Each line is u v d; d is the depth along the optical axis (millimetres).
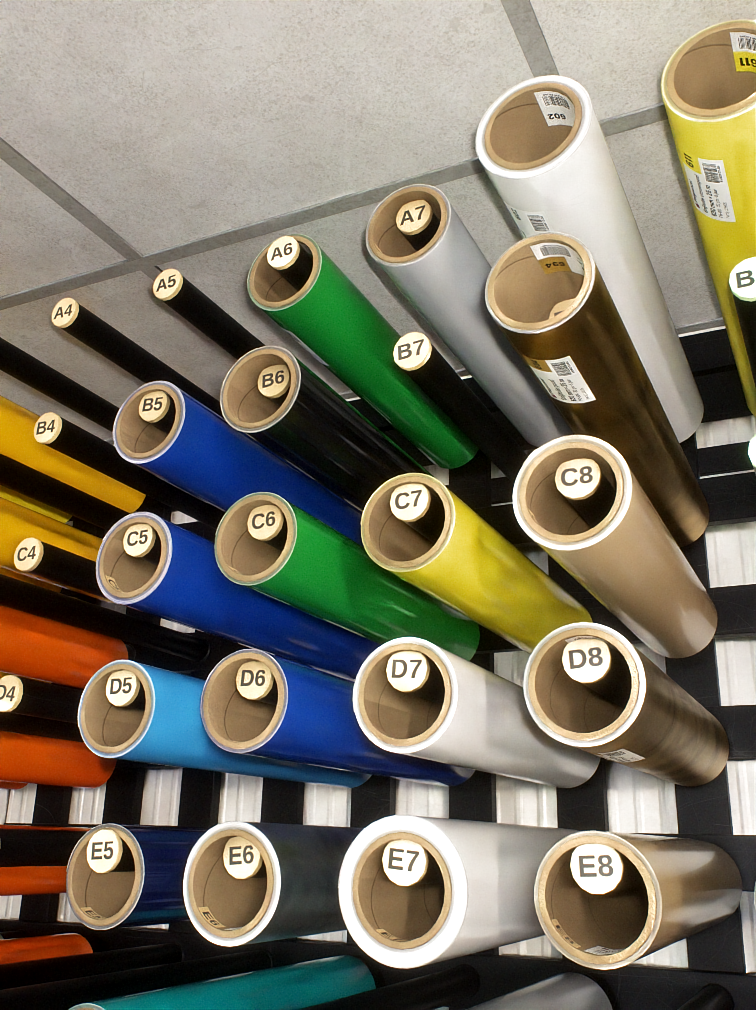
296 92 1006
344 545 991
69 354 1563
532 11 897
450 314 1027
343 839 934
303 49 951
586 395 860
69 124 1059
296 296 1016
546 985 1035
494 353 1113
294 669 886
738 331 1067
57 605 1287
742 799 1218
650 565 861
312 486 1264
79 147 1094
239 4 902
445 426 1336
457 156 1093
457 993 1172
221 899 857
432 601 1183
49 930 1548
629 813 1271
